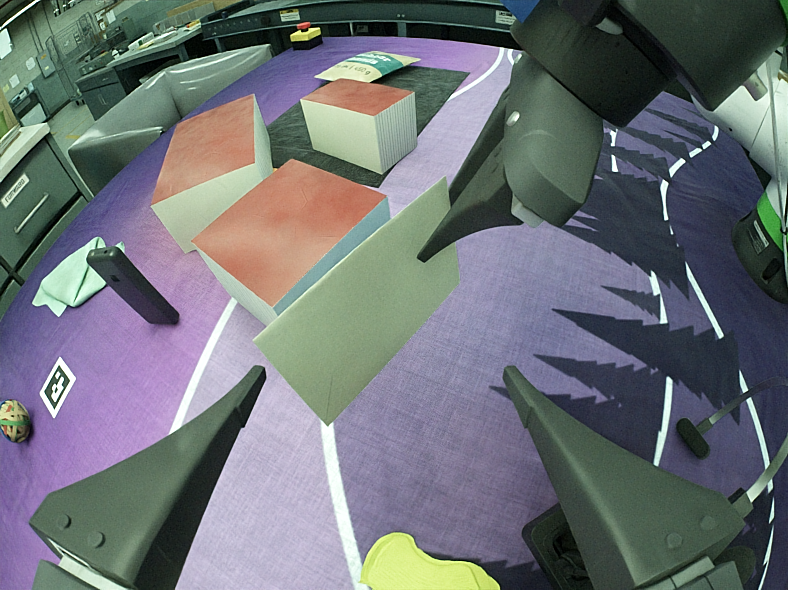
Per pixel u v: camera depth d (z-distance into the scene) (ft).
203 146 1.333
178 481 0.216
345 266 0.548
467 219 0.490
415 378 0.995
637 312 1.041
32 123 13.775
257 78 2.572
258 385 0.395
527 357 0.999
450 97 1.975
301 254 0.904
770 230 0.914
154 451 0.242
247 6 5.605
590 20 0.216
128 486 0.195
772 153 0.764
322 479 0.843
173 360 1.078
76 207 2.011
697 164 1.527
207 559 0.700
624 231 1.254
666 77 0.281
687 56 0.198
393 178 1.522
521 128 0.319
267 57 3.880
